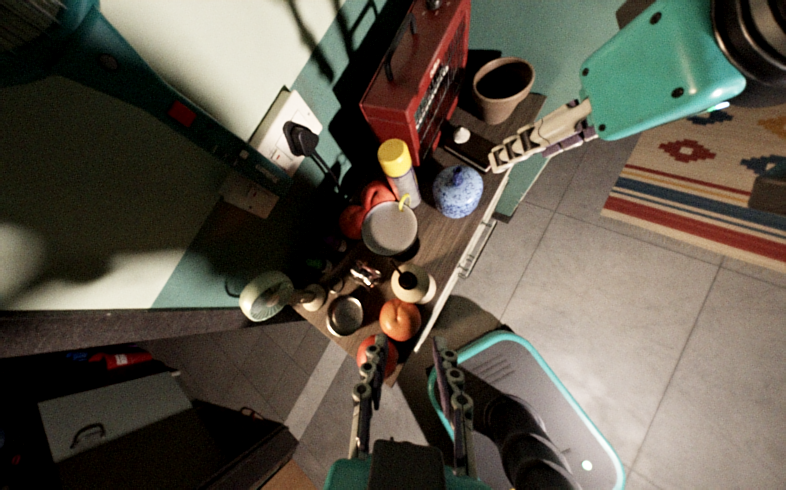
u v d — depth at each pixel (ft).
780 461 2.586
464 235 1.682
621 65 0.385
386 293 1.757
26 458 3.136
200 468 4.064
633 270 3.425
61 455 3.344
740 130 3.438
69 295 0.884
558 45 1.462
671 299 3.212
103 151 0.797
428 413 3.790
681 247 3.320
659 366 3.081
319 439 4.234
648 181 3.638
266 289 1.328
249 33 0.990
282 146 1.230
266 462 3.695
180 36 0.828
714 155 3.459
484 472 2.784
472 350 3.163
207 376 5.406
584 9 1.261
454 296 4.127
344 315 1.814
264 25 1.022
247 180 1.156
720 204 3.295
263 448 3.838
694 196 3.411
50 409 3.741
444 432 3.654
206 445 4.445
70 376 5.734
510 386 2.919
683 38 0.313
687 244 3.307
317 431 4.282
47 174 0.723
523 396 2.852
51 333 0.865
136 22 0.736
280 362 4.893
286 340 4.984
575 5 1.265
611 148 3.936
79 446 3.526
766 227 3.088
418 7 1.380
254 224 1.434
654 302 3.260
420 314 1.638
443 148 1.922
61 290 0.861
